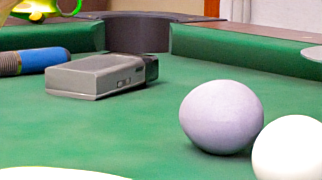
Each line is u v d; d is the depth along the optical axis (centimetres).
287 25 286.3
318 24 275.9
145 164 61.2
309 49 71.0
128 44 132.1
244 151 65.9
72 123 74.0
